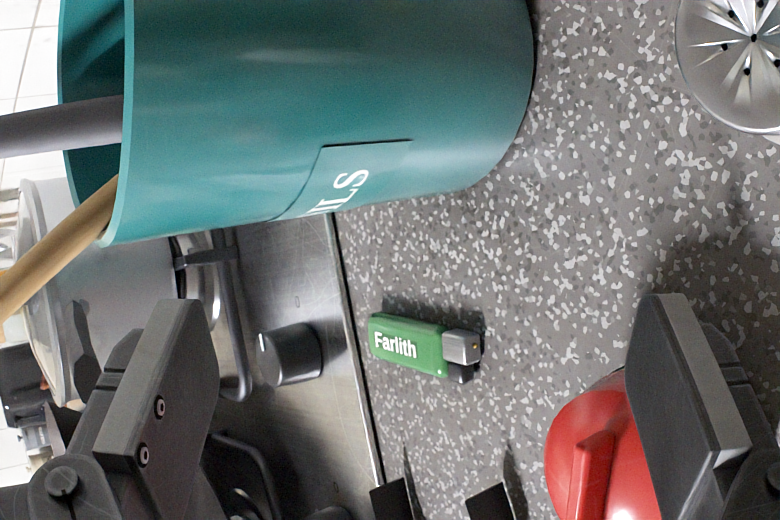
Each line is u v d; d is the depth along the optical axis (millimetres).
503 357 280
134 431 84
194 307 109
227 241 482
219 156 180
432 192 266
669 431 93
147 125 160
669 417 94
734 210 186
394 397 350
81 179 239
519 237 263
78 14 235
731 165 185
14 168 744
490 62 225
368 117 203
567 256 244
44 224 413
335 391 387
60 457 78
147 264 446
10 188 845
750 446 77
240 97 173
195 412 107
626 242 222
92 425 90
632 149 214
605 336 235
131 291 438
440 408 320
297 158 198
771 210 176
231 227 472
